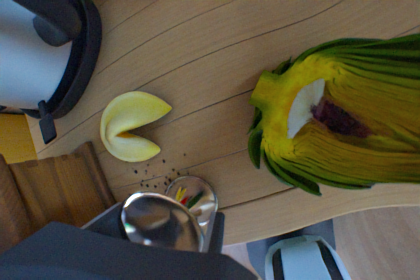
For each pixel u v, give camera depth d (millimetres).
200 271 59
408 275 859
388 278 879
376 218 860
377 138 81
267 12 142
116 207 134
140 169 191
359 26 124
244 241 168
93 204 184
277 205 157
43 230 76
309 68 107
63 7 107
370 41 91
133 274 57
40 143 246
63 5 107
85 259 61
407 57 80
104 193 196
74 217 155
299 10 135
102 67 196
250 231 165
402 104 77
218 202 172
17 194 116
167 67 174
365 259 893
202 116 169
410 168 74
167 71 174
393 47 84
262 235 162
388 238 856
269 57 147
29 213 123
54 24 111
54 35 131
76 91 194
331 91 97
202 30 161
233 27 153
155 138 183
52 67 160
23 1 96
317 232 803
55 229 77
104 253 66
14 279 58
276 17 141
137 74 183
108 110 163
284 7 138
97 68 198
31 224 122
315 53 105
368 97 84
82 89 200
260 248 895
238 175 164
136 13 179
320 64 102
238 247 1104
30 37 138
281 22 140
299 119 110
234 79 158
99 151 206
